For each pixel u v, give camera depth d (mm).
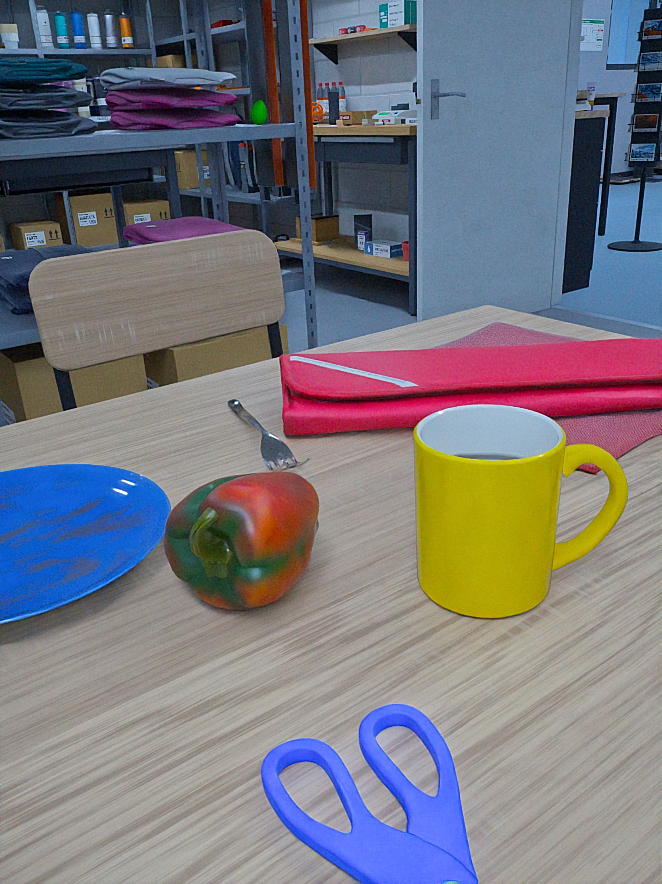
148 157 3246
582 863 281
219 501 399
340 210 5062
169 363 2088
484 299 3643
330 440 645
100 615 432
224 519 396
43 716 361
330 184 4990
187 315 1135
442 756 317
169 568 474
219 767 329
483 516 385
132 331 1087
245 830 299
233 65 5614
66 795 318
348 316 3955
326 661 388
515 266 3685
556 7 3332
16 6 5304
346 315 3976
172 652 400
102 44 5706
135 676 384
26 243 5393
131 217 5738
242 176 5375
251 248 1182
